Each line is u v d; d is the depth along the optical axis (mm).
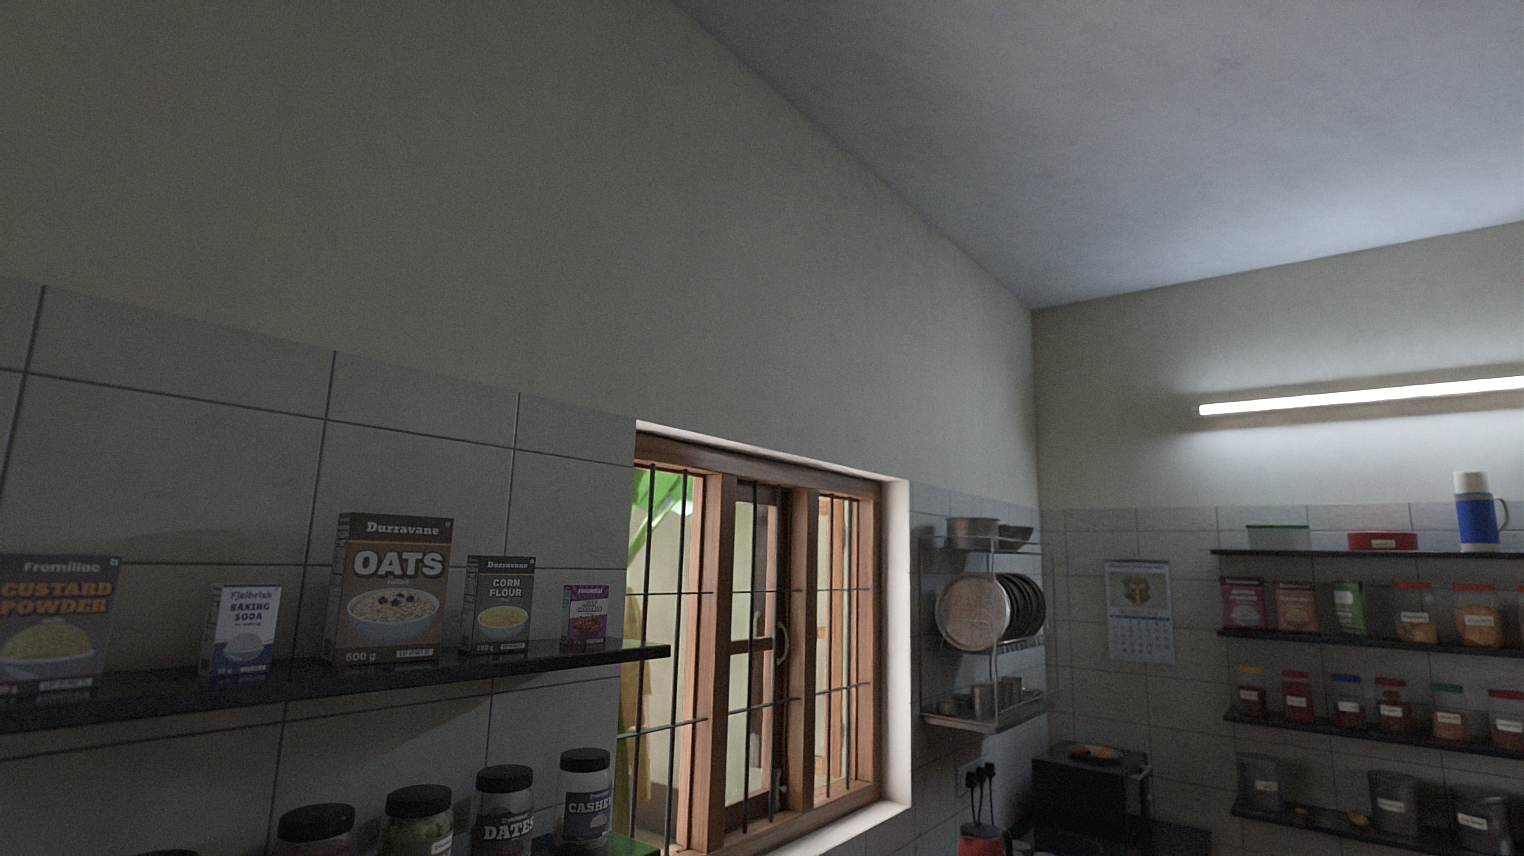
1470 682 2479
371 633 931
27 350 790
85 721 661
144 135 892
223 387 928
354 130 1092
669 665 4738
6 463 770
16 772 756
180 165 918
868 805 2227
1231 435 3025
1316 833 2660
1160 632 3055
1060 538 3368
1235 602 2808
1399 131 2095
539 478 1286
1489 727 2435
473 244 1232
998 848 2118
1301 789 2705
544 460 1297
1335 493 2786
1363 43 1755
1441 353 2663
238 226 962
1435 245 2721
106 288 852
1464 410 2601
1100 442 3334
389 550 956
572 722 1296
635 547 4036
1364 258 2846
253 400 953
